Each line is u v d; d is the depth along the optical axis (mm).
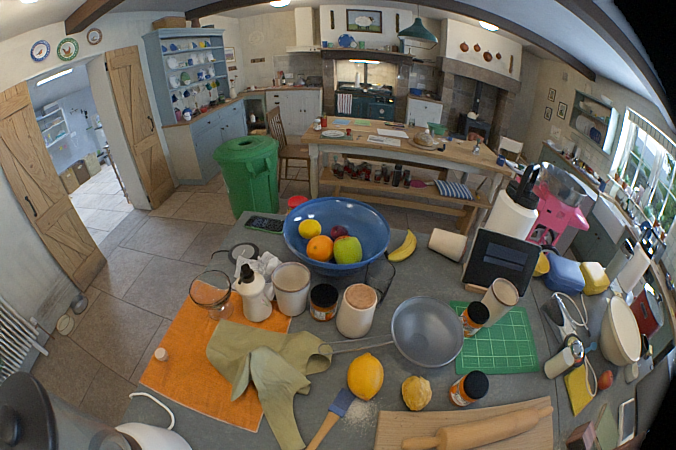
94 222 2715
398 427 367
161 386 466
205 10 2147
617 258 380
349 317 503
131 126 2093
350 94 3456
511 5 837
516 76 2345
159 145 2568
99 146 4407
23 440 75
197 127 2680
